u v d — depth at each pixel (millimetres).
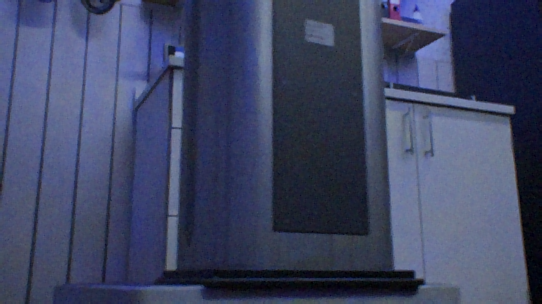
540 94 2355
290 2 794
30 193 1967
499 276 2038
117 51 2201
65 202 2005
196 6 837
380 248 781
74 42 2138
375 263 771
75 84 2106
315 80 786
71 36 2139
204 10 805
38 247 1942
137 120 2129
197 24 825
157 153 1770
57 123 2052
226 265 692
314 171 754
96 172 2068
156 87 1874
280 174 729
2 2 2068
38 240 1946
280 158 734
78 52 2136
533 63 2402
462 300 1953
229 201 709
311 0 811
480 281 2001
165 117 1717
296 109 761
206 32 790
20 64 2046
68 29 2140
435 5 2911
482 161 2123
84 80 2127
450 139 2086
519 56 2472
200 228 730
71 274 1964
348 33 830
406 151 1993
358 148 795
